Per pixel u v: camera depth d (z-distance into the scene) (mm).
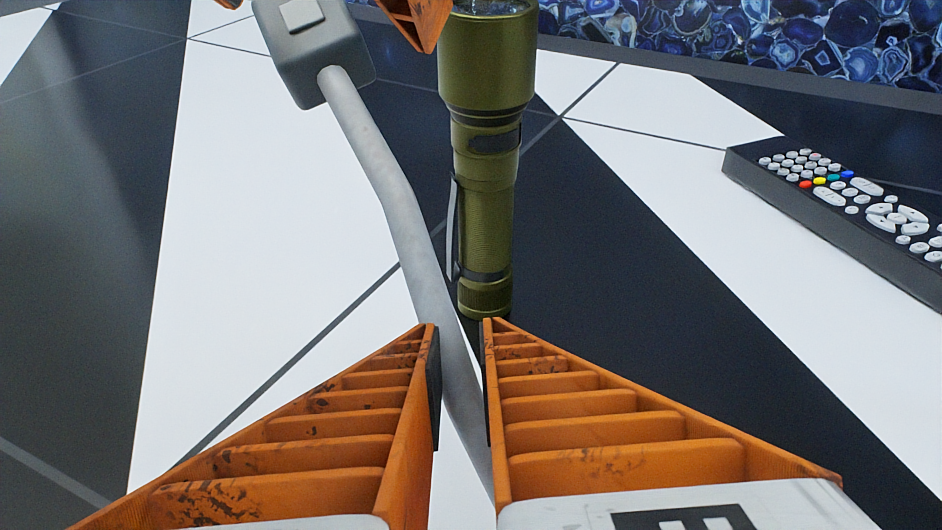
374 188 189
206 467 97
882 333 330
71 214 419
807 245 391
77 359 316
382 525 76
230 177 458
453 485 260
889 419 286
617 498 75
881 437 279
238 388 301
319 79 209
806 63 610
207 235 400
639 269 373
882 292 356
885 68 584
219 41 689
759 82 599
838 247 387
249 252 386
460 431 158
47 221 413
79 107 552
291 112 546
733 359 315
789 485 75
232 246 391
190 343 325
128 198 435
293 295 354
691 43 648
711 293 355
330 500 88
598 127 522
